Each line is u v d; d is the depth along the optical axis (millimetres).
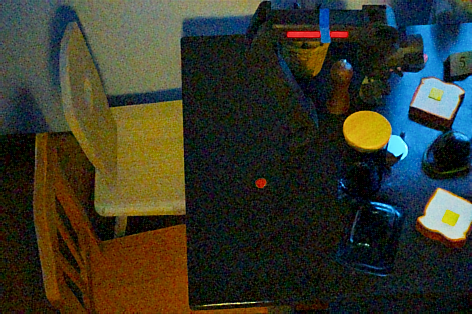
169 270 2335
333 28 1854
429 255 2009
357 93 2303
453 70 2328
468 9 2647
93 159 2340
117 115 2656
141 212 2460
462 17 2675
